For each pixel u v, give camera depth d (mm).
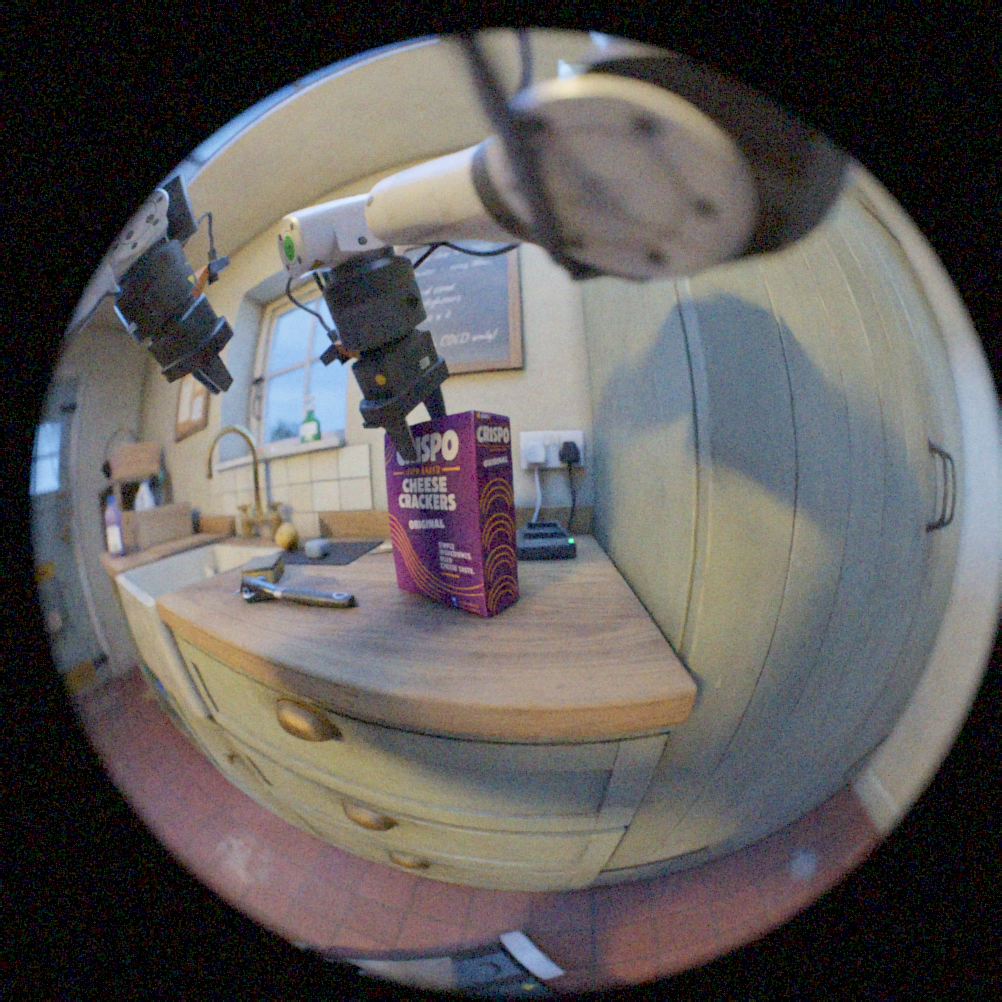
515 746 210
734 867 243
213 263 116
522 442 698
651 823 252
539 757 211
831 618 194
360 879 293
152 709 452
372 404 256
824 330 154
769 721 215
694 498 213
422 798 248
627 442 398
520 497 726
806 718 213
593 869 269
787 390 172
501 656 240
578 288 638
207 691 274
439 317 665
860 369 153
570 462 679
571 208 58
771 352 168
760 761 226
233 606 281
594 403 631
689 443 214
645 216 50
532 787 229
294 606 312
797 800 250
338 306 187
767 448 181
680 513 240
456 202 93
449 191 88
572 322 655
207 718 294
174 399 780
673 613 248
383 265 175
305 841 357
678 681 183
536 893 337
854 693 204
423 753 221
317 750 253
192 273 90
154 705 488
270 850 240
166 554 481
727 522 192
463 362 671
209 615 240
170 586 465
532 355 675
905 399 142
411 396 272
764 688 209
